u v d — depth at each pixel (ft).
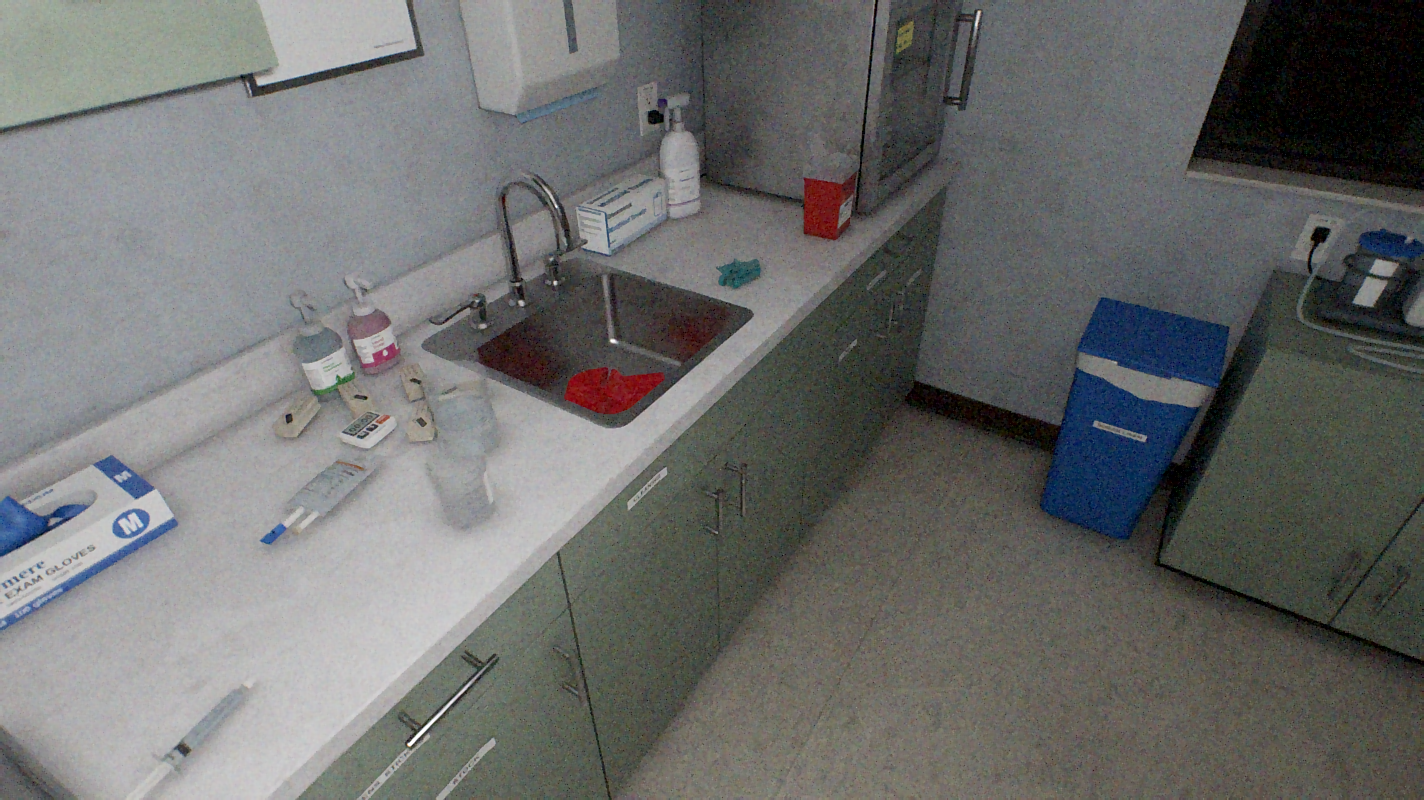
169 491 3.440
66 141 2.987
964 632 6.204
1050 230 6.899
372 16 3.832
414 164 4.353
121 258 3.269
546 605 3.458
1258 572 5.975
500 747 3.504
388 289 4.365
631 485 3.776
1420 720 5.510
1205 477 5.820
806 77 5.455
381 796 2.893
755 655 6.066
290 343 3.958
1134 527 6.874
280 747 2.435
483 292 4.952
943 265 7.667
